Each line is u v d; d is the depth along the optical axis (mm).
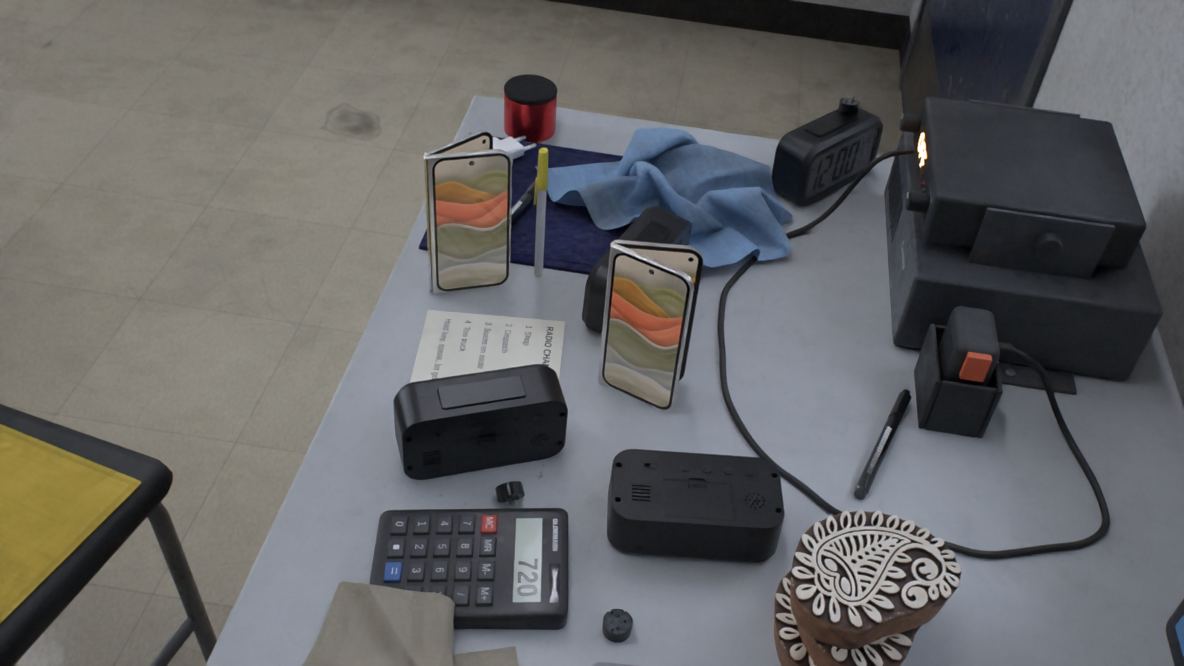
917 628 782
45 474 1203
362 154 2549
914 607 752
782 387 1032
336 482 909
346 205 2405
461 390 889
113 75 2700
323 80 2766
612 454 955
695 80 2919
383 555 845
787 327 1094
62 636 1612
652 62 2970
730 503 867
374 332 1041
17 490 1185
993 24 2052
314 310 2154
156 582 1688
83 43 2795
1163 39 1282
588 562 871
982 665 833
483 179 1014
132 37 2836
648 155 1232
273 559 850
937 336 1027
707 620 841
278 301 2164
